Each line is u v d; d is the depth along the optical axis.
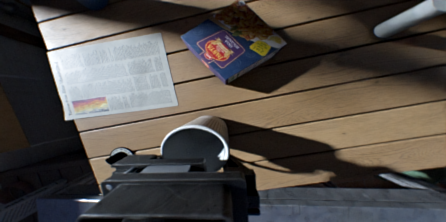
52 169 0.448
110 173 0.214
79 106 0.210
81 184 0.312
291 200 0.240
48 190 0.397
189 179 0.063
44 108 0.664
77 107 0.210
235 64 0.153
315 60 0.181
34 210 0.390
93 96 0.207
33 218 0.463
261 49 0.150
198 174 0.067
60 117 0.716
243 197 0.062
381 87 0.177
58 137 0.681
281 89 0.187
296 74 0.184
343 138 0.185
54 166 0.447
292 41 0.182
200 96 0.196
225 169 0.095
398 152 0.181
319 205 0.227
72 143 0.730
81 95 0.208
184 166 0.079
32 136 0.595
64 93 0.210
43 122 0.644
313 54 0.182
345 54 0.178
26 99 0.614
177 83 0.201
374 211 0.218
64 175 0.443
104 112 0.207
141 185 0.063
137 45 0.197
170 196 0.055
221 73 0.155
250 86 0.190
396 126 0.179
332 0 0.175
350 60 0.178
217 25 0.152
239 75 0.180
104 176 0.215
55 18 0.207
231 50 0.152
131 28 0.197
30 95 0.631
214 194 0.055
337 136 0.185
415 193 0.250
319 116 0.185
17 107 0.579
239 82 0.190
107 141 0.211
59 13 0.204
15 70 0.609
